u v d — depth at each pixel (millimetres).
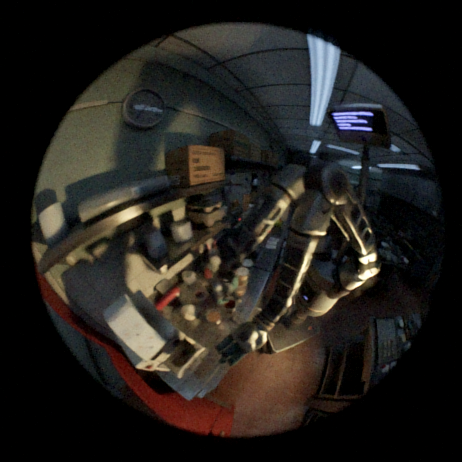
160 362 243
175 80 366
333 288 502
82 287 247
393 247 1170
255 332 333
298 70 385
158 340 260
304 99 896
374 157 1819
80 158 171
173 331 330
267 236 1714
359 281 375
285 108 1295
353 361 334
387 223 2368
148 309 386
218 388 555
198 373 343
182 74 363
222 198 1377
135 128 379
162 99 383
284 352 951
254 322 366
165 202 477
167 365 324
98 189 328
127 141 378
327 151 3558
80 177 210
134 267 604
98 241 372
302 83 575
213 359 448
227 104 938
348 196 234
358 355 347
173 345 324
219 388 557
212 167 719
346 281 430
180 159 575
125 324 215
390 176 1886
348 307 1275
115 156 355
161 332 309
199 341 549
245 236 409
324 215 258
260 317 370
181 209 906
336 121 301
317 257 667
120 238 503
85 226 206
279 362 838
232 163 1115
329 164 216
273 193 362
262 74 566
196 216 913
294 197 374
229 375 725
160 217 749
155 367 212
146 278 694
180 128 647
